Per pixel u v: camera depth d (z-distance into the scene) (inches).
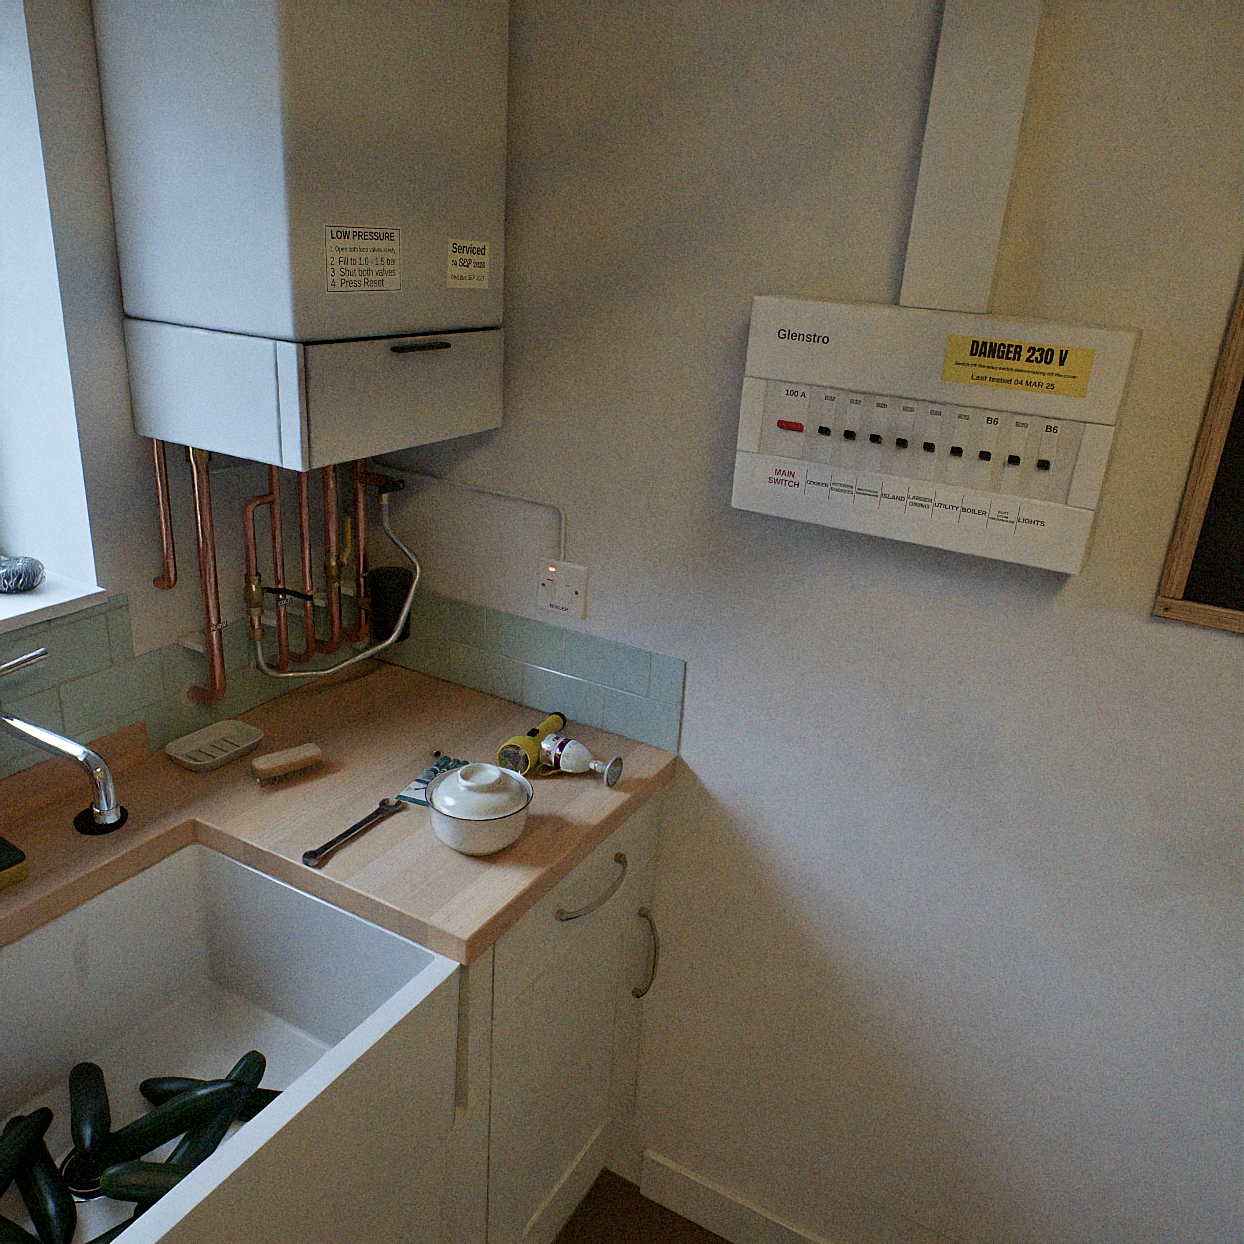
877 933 58.81
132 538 53.58
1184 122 41.13
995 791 52.96
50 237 46.47
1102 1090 54.84
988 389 44.04
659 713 61.57
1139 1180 55.30
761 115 48.97
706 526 56.66
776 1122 66.55
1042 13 41.33
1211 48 40.05
